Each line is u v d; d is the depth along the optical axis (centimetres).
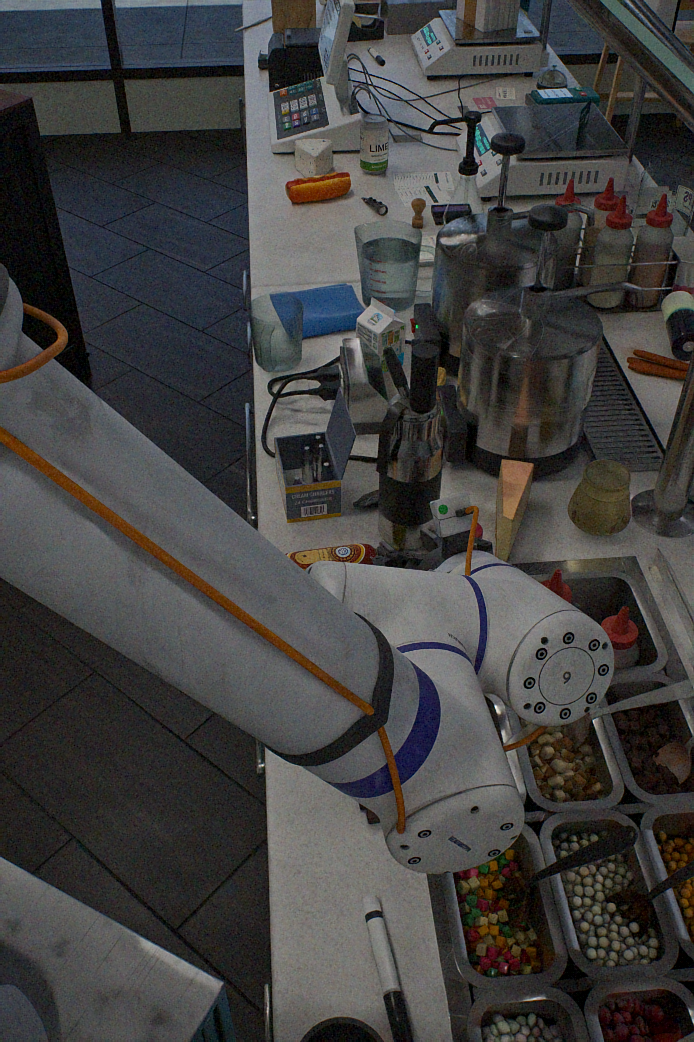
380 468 124.2
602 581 130.5
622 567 131.6
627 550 134.4
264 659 52.3
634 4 91.7
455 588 80.1
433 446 123.5
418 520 130.3
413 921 95.8
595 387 161.1
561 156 210.2
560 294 134.3
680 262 181.6
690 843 105.9
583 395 137.9
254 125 250.9
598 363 168.5
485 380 135.8
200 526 48.6
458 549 94.3
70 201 422.1
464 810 64.4
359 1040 82.4
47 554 44.0
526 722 113.4
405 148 239.3
